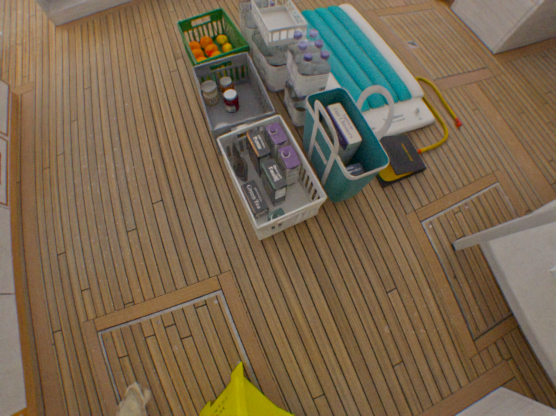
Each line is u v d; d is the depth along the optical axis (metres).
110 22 1.575
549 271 0.847
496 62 1.505
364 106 1.242
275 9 1.113
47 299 1.014
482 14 1.490
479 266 1.084
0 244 0.962
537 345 0.785
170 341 0.986
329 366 0.966
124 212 1.147
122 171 1.209
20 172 1.209
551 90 1.441
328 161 0.980
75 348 0.956
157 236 1.116
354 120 0.996
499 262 0.859
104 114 1.317
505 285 0.853
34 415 0.857
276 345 0.991
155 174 1.205
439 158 1.251
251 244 1.112
